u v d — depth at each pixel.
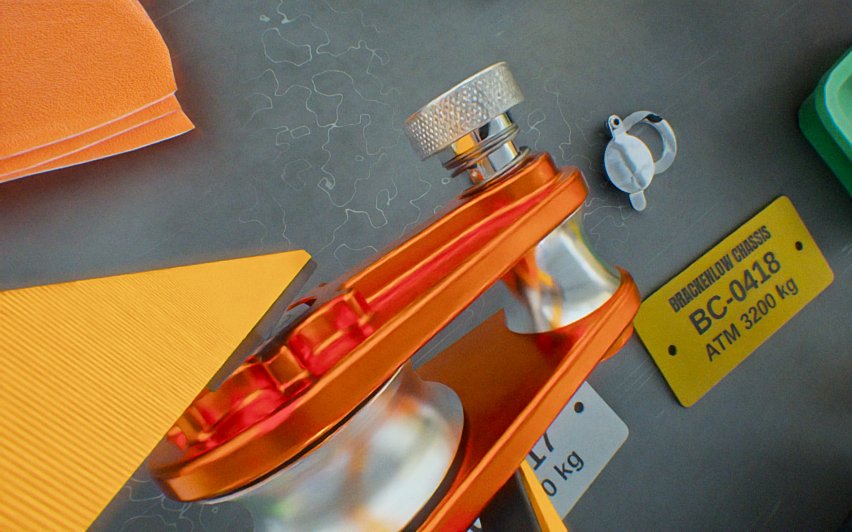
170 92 0.135
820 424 0.200
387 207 0.167
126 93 0.131
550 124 0.186
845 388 0.205
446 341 0.167
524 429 0.067
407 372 0.069
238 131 0.158
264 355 0.053
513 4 0.188
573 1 0.195
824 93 0.192
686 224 0.196
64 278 0.142
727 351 0.191
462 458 0.065
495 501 0.071
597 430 0.174
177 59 0.156
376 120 0.170
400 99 0.173
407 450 0.063
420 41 0.177
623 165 0.185
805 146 0.216
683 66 0.205
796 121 0.216
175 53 0.157
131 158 0.150
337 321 0.063
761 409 0.194
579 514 0.171
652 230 0.192
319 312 0.062
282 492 0.057
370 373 0.055
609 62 0.196
